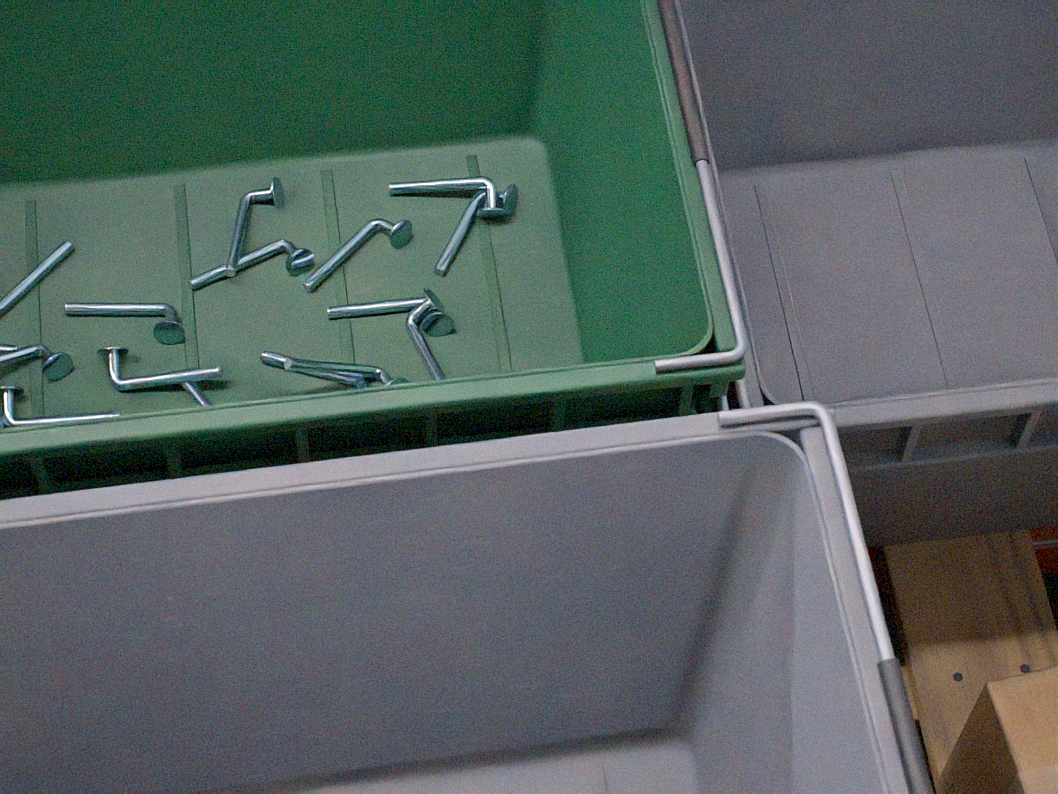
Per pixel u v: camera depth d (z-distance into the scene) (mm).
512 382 1163
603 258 1409
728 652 1112
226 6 1430
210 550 998
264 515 984
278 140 1531
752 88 1566
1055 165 1643
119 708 1091
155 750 1128
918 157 1642
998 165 1642
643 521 1033
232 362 1464
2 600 1004
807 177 1633
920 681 1439
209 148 1527
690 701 1163
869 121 1609
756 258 1596
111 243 1509
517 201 1530
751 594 1070
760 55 1542
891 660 931
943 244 1605
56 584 1001
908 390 1544
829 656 967
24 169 1518
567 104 1488
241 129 1517
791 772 1027
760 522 1037
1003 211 1621
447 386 1161
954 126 1626
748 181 1630
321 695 1111
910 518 1436
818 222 1613
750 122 1593
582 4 1433
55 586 1002
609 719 1175
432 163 1547
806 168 1635
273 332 1476
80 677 1064
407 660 1097
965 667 1445
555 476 994
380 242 1514
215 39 1451
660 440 991
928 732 1423
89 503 969
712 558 1067
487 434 1212
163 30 1438
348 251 1502
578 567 1055
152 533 981
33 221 1515
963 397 1244
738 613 1089
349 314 1478
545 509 1013
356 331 1478
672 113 1253
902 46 1554
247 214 1513
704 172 1225
